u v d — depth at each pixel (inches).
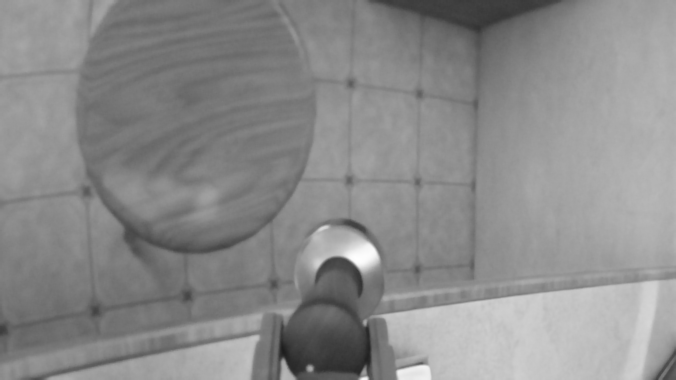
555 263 56.25
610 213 50.10
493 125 59.79
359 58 48.06
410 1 48.21
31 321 28.83
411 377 19.27
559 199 54.39
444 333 21.96
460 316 22.46
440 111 57.31
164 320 38.56
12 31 22.12
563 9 49.72
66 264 30.63
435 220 60.18
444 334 21.97
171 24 18.06
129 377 12.47
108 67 16.25
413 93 54.02
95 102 16.19
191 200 21.03
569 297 27.95
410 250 58.35
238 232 23.29
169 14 17.82
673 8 41.42
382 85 50.88
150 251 36.44
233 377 15.23
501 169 59.96
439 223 60.72
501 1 49.10
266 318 8.77
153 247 36.59
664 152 44.83
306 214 47.71
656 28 42.97
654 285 34.54
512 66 56.10
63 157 28.61
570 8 49.08
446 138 58.83
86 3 26.62
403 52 51.78
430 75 55.12
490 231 63.01
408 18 51.12
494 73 58.33
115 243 33.80
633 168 47.39
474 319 23.12
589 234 52.34
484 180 62.39
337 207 50.20
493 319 24.01
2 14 20.91
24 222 26.98
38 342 29.58
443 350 22.09
